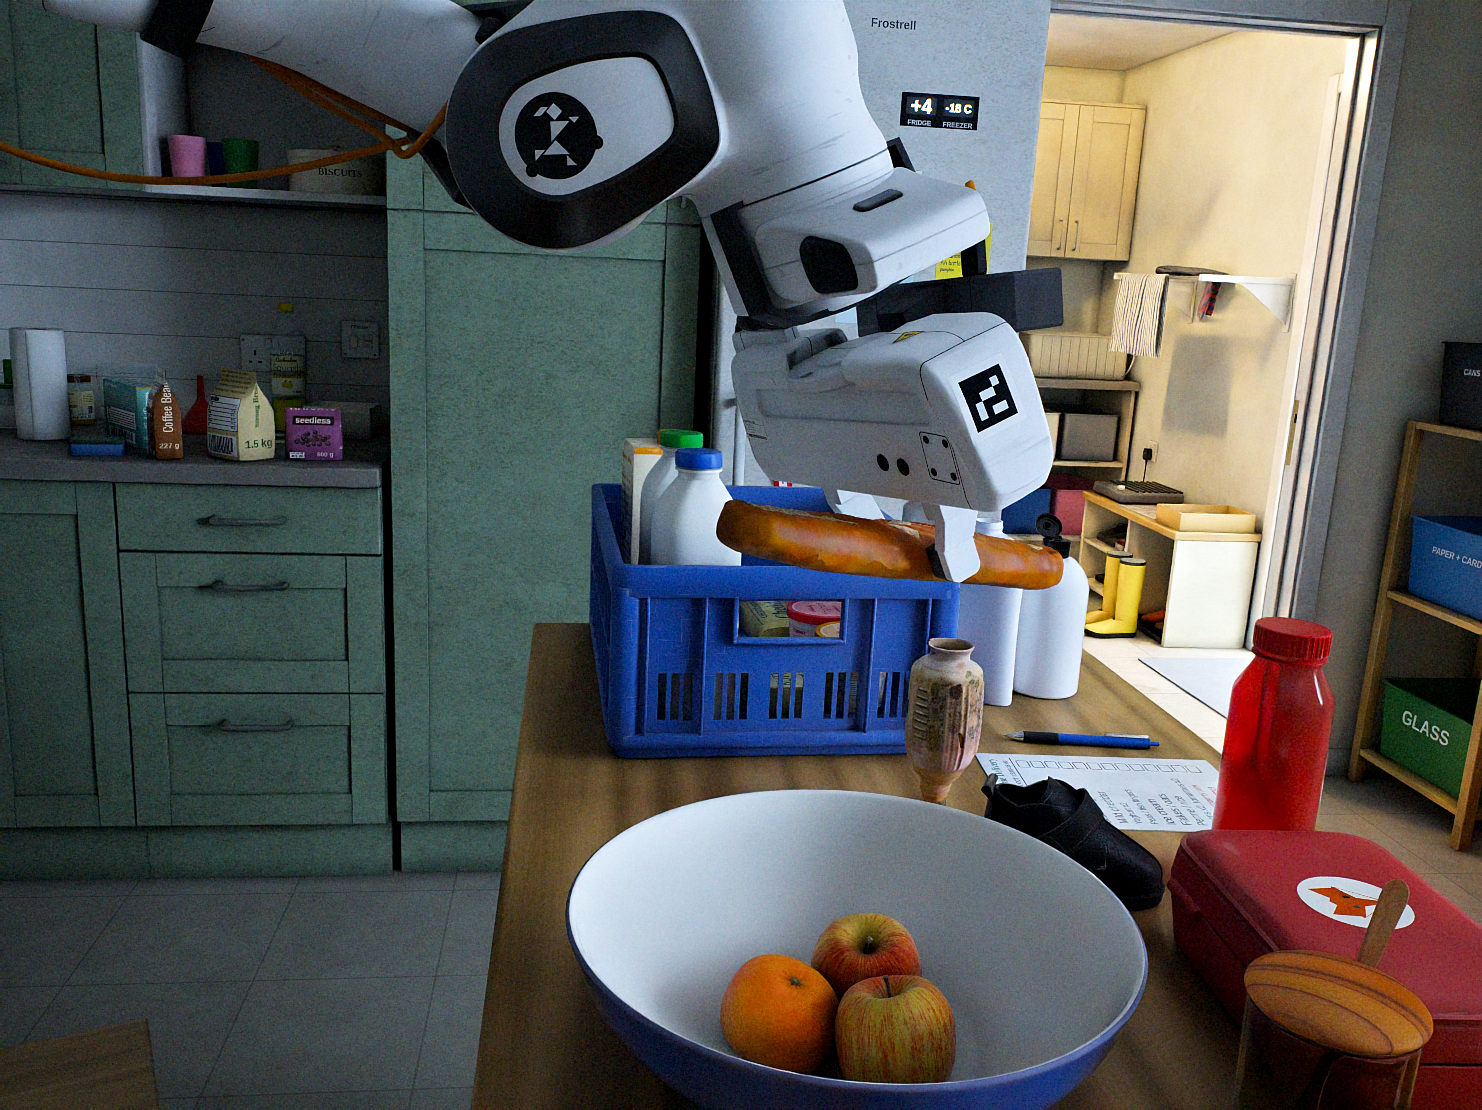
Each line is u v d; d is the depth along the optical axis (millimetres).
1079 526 5896
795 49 492
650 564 1084
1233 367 4899
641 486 1275
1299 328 4430
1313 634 815
